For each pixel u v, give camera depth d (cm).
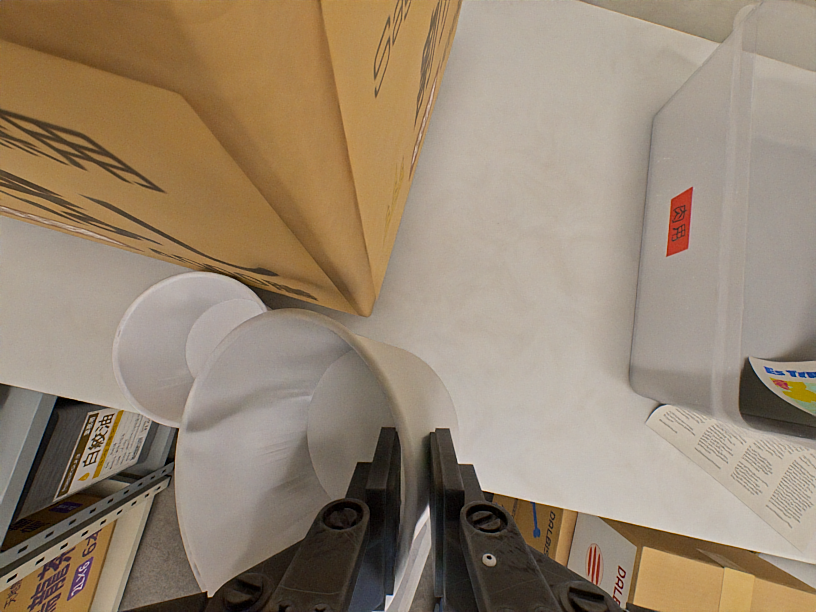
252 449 16.4
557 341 33.4
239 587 6.0
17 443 57.7
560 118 36.5
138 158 6.4
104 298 30.5
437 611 103.4
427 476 11.1
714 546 57.4
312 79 5.1
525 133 35.9
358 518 7.5
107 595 93.9
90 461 78.1
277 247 10.9
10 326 29.6
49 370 29.4
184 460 13.8
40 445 66.6
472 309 33.1
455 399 31.9
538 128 36.1
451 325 32.8
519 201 34.9
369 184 11.0
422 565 90.4
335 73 5.4
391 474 8.7
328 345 17.2
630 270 35.0
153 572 103.3
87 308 30.3
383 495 7.9
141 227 14.5
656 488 32.4
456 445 15.4
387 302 32.5
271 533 14.7
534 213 34.9
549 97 36.7
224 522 13.9
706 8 43.9
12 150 8.2
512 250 34.2
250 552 13.6
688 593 48.2
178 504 13.2
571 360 33.3
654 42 38.6
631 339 34.1
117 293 30.7
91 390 29.5
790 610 49.0
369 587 7.2
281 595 5.3
